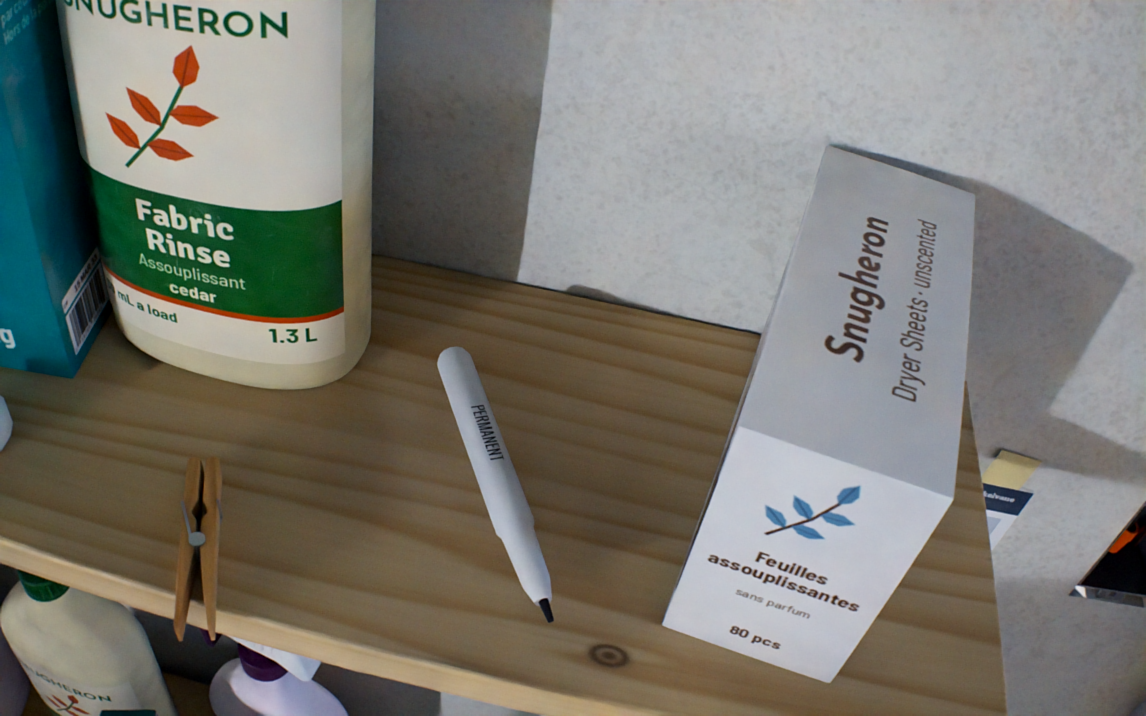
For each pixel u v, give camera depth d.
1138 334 0.420
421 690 0.758
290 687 0.634
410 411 0.399
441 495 0.371
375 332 0.430
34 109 0.319
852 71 0.368
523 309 0.452
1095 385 0.444
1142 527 0.550
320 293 0.364
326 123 0.317
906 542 0.275
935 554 0.376
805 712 0.321
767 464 0.274
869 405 0.281
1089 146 0.366
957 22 0.346
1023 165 0.378
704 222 0.426
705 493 0.387
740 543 0.299
